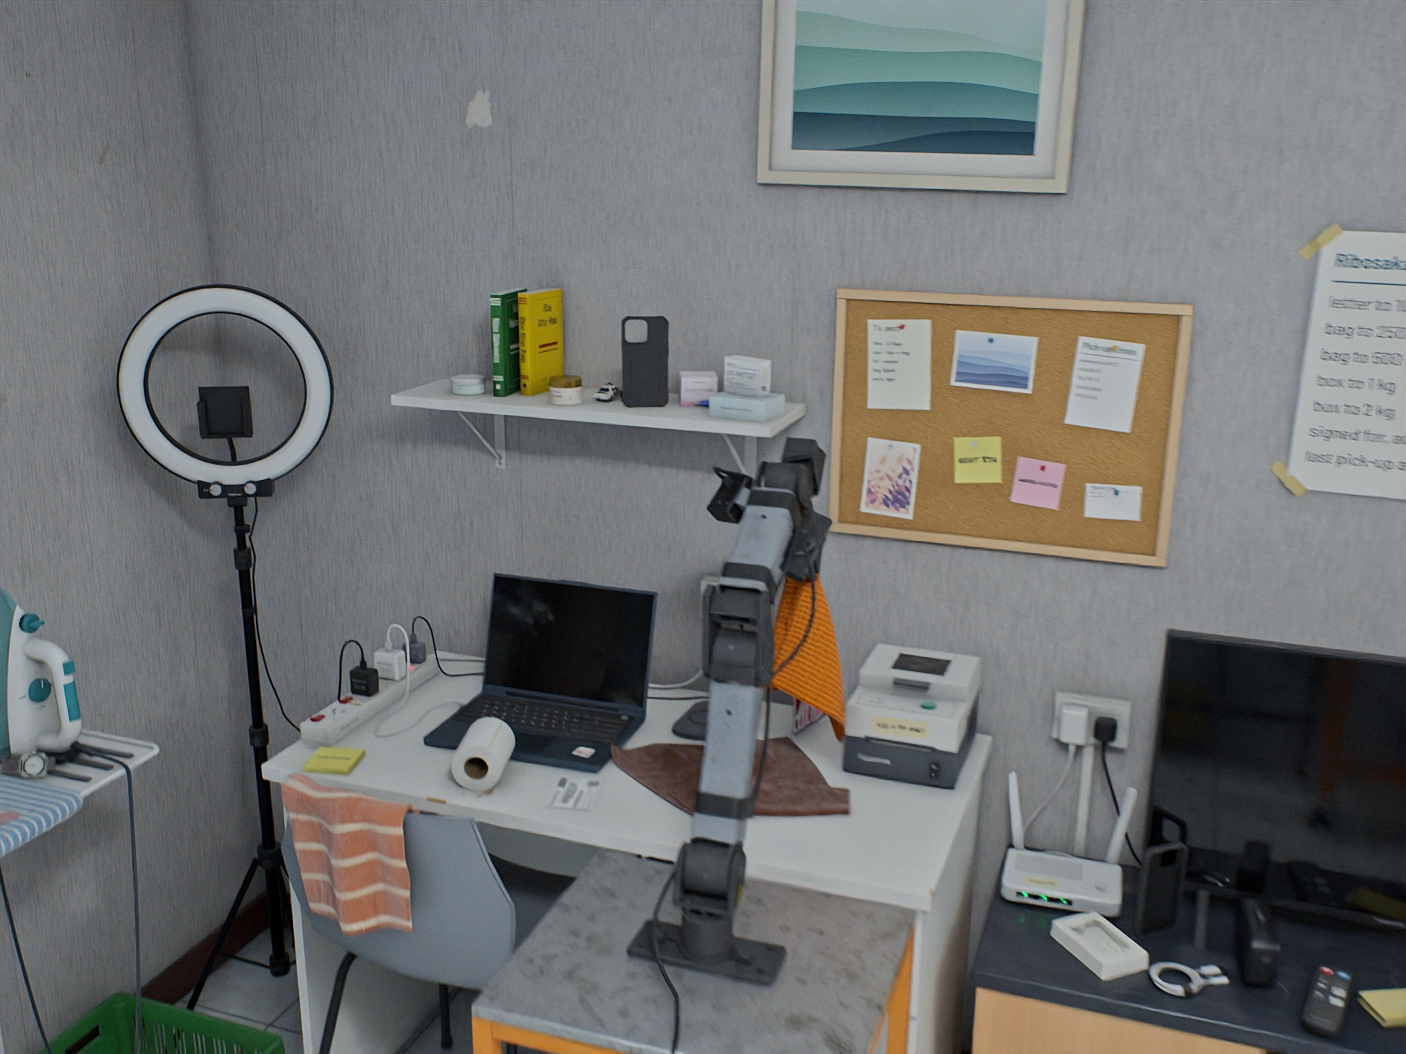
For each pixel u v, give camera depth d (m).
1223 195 2.013
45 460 2.347
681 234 2.325
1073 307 2.114
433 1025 2.740
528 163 2.390
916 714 2.115
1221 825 2.081
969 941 2.486
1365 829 2.006
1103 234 2.086
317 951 2.354
